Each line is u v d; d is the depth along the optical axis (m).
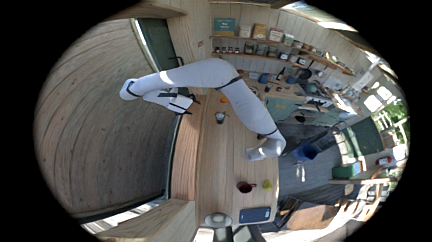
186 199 0.391
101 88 0.430
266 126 0.301
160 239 0.084
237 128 0.807
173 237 0.134
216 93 1.006
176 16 0.120
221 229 0.739
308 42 0.504
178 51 0.344
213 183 0.606
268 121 0.294
